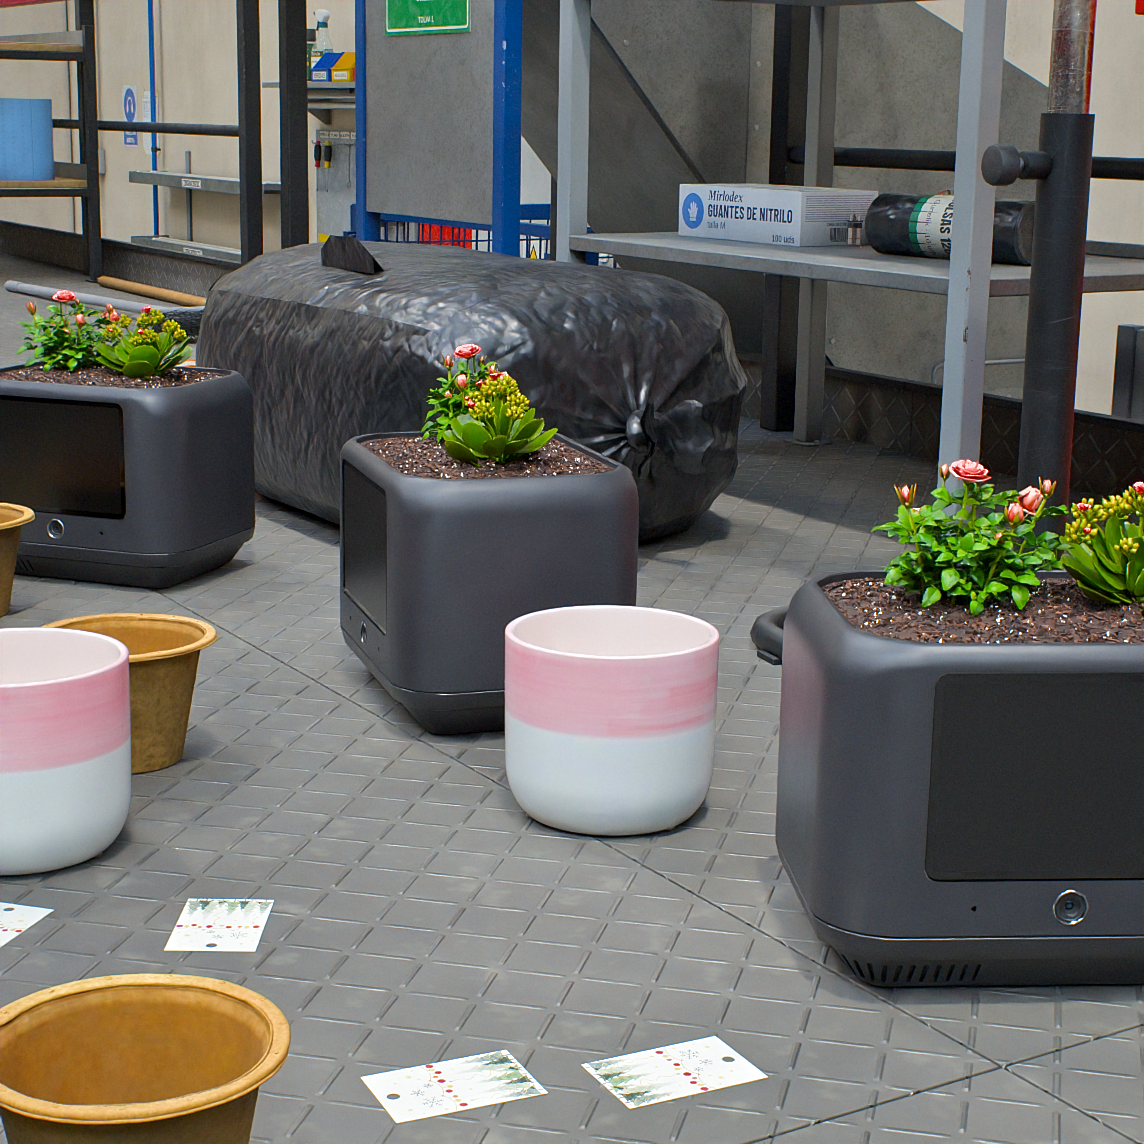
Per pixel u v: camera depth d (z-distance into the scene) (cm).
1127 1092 98.9
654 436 202.1
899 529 110.3
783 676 118.0
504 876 125.4
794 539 226.8
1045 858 105.8
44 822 122.3
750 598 198.7
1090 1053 103.0
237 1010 86.1
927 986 110.4
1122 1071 101.1
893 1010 107.5
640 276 218.8
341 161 813.3
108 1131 77.3
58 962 111.8
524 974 111.2
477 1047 102.5
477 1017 105.9
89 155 531.4
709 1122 95.3
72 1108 76.3
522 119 325.5
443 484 147.2
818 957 114.2
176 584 200.5
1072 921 106.7
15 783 121.1
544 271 214.5
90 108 529.1
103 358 199.3
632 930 117.5
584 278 213.6
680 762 131.3
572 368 204.4
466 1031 104.2
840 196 251.1
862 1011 107.4
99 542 195.5
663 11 290.2
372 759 147.6
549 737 130.6
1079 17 158.8
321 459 216.1
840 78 308.6
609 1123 95.0
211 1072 86.8
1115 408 277.0
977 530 109.5
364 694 163.9
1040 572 121.0
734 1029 105.0
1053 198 161.7
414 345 203.5
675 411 204.7
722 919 119.3
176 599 194.4
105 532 195.1
